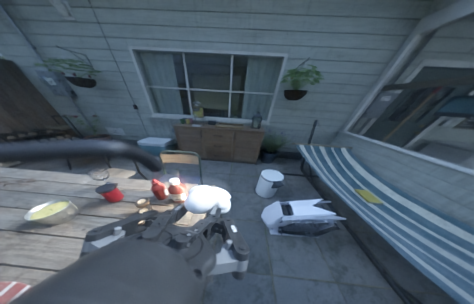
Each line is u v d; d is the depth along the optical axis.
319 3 1.283
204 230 0.113
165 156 1.079
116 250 0.058
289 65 1.634
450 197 0.973
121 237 0.104
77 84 1.678
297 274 0.862
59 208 0.497
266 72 1.825
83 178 0.770
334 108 1.937
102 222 0.517
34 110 2.113
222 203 0.224
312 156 1.586
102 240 0.096
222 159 2.301
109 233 0.102
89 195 0.647
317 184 1.856
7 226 0.481
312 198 1.572
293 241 1.067
